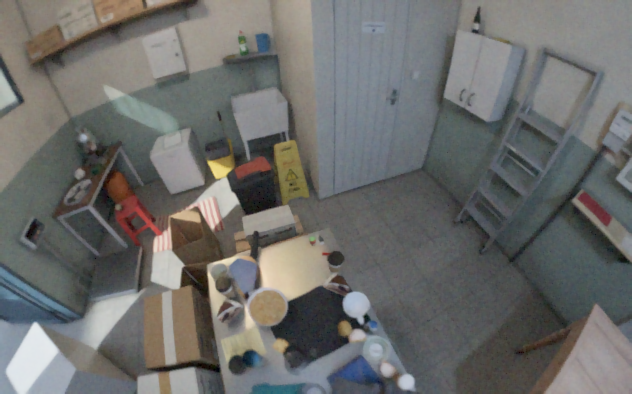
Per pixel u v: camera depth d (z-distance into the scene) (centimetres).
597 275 85.9
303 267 93.3
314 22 126.1
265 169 199.6
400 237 198.6
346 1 121.7
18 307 102.1
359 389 53.3
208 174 282.0
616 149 66.2
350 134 196.9
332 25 130.6
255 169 199.9
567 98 91.6
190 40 193.6
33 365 58.7
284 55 209.8
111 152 210.3
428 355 123.7
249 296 84.3
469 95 150.8
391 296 159.6
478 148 180.6
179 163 230.6
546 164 115.3
